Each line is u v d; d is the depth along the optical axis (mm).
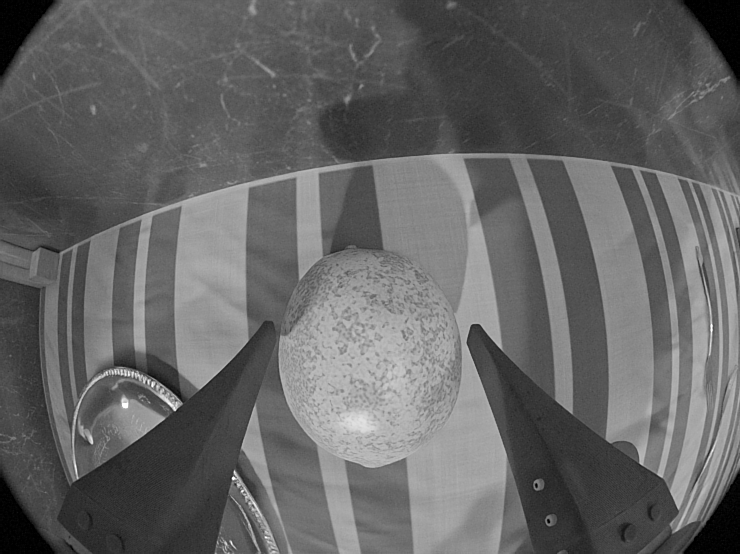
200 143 121
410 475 129
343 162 167
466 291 148
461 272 150
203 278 160
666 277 136
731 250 127
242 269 159
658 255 141
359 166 167
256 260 160
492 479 124
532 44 74
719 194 143
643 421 117
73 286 172
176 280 161
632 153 140
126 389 142
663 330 129
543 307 143
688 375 115
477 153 165
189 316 156
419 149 159
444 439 133
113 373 141
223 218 167
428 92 111
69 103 52
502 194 158
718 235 134
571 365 134
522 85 100
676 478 89
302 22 67
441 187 161
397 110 123
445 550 114
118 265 169
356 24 72
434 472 129
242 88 93
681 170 141
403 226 158
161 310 158
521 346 140
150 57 58
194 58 69
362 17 69
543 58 80
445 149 160
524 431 52
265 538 114
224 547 119
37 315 168
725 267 125
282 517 126
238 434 59
